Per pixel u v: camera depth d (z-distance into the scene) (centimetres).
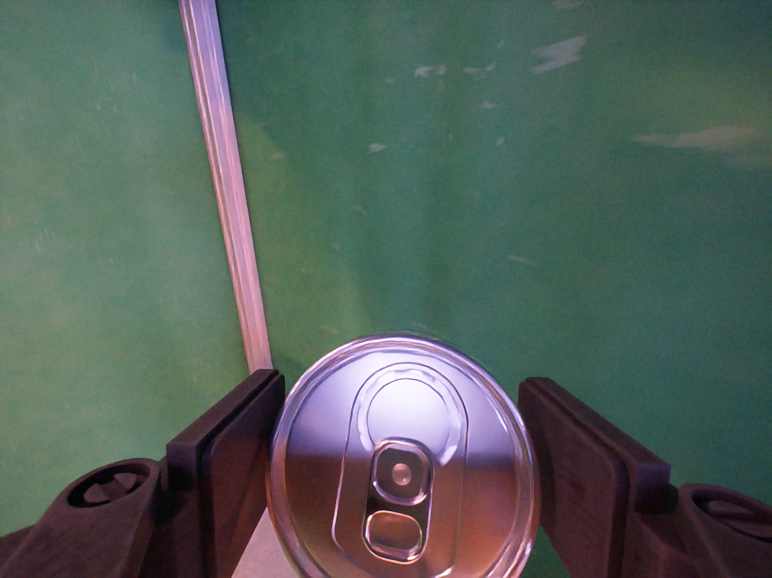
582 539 5.8
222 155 54.5
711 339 24.0
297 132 46.2
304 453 7.4
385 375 7.6
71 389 49.3
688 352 25.1
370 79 35.9
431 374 7.5
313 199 48.1
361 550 6.9
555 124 26.5
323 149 43.8
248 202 60.0
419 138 34.7
